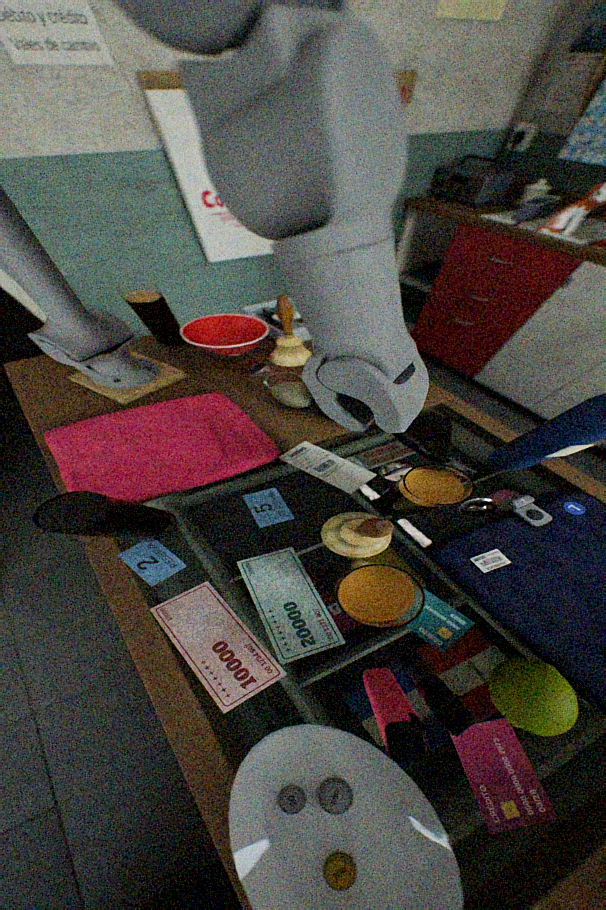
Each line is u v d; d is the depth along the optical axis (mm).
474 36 911
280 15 95
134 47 710
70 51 683
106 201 946
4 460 1428
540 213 1119
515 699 242
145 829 758
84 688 923
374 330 194
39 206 900
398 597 229
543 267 1090
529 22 928
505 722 267
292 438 461
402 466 405
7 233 259
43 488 1339
